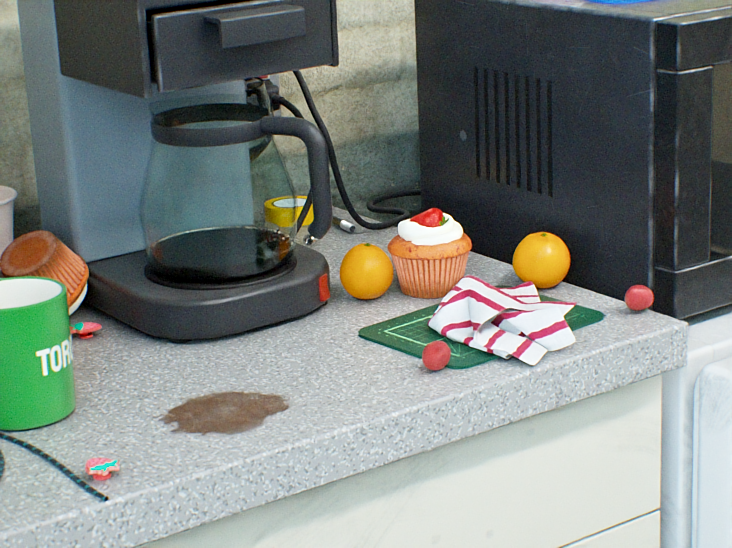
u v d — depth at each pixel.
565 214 1.546
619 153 1.466
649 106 1.421
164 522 1.080
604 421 1.352
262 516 1.164
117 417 1.193
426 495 1.253
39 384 1.167
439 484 1.259
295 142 1.779
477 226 1.666
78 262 1.407
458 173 1.675
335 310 1.414
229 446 1.130
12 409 1.166
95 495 1.061
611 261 1.505
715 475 1.405
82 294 1.411
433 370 1.258
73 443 1.148
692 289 1.455
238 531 1.155
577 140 1.510
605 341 1.305
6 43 1.561
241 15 1.264
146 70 1.257
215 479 1.096
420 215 1.436
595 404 1.341
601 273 1.520
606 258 1.510
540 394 1.259
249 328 1.355
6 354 1.153
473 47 1.611
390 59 1.829
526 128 1.567
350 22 1.788
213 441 1.140
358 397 1.210
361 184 1.846
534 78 1.543
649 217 1.451
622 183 1.470
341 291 1.466
